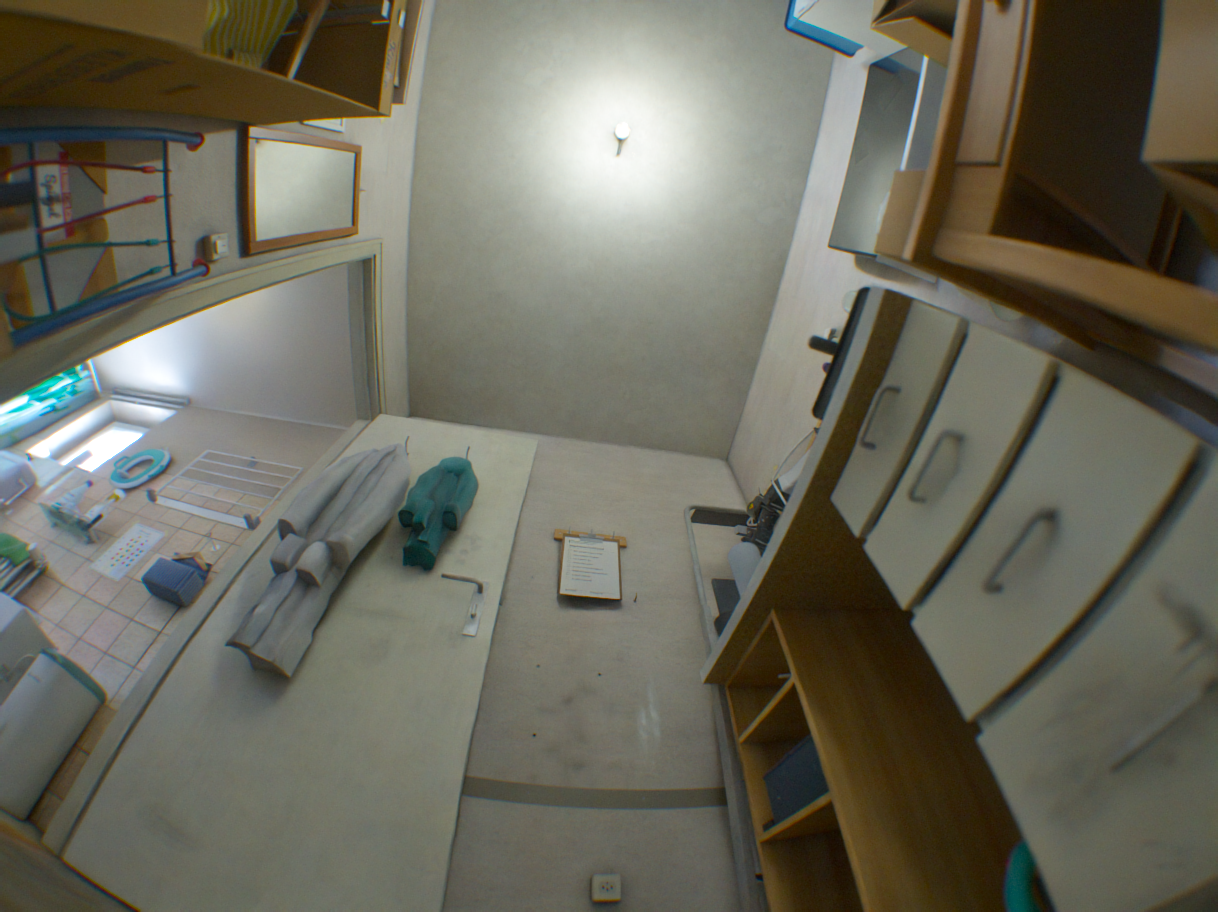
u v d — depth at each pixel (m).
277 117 0.716
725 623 1.048
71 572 0.938
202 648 0.793
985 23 0.301
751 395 2.336
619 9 1.432
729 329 2.215
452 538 1.394
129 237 0.523
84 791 0.404
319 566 0.963
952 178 0.426
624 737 1.076
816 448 0.701
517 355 2.272
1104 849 0.137
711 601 1.589
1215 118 0.098
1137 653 0.182
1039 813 0.210
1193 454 0.167
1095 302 0.251
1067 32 0.241
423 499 1.317
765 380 2.172
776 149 1.756
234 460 1.761
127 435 1.914
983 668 0.336
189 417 1.976
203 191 0.680
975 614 0.366
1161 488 0.190
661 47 1.526
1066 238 0.445
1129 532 0.214
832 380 0.700
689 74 1.590
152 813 0.438
